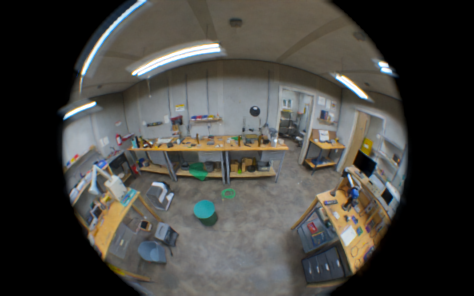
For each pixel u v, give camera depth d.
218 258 0.812
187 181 2.197
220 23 0.549
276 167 2.695
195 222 1.311
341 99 1.787
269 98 1.995
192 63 1.629
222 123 2.233
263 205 1.644
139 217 1.077
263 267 0.663
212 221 1.257
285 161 2.948
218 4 0.257
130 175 2.049
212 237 1.108
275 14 0.338
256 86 1.892
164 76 1.685
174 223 1.215
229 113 2.141
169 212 1.388
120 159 1.508
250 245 0.997
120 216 0.414
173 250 0.787
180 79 1.767
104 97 0.948
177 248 0.837
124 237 0.324
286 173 2.430
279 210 1.504
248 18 0.466
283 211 1.471
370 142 1.897
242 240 1.077
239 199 1.798
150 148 1.762
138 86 1.671
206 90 1.917
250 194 1.903
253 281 0.483
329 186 1.756
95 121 0.812
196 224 1.280
